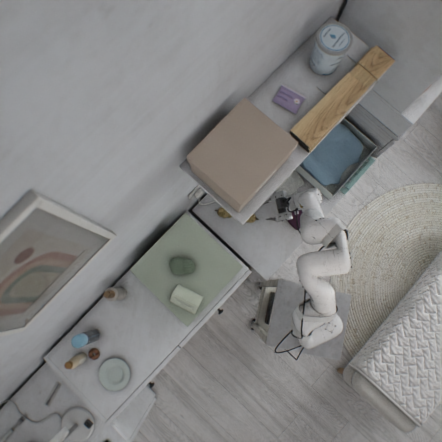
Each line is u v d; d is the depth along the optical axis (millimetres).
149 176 1036
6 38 387
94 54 515
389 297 2420
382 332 2046
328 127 1158
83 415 1580
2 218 619
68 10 425
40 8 394
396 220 2516
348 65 1233
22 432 1580
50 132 563
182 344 1562
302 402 2310
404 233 2501
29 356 1403
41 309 1058
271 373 2342
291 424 2285
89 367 1540
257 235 1714
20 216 622
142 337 1564
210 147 1039
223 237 1712
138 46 580
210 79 884
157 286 1432
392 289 2430
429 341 1936
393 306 2409
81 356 1494
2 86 429
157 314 1581
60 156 630
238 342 2376
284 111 1201
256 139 1043
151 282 1435
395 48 1228
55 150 606
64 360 1544
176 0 568
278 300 1639
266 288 2222
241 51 904
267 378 2336
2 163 526
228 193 1015
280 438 2270
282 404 2307
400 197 2545
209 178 1031
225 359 2357
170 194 1329
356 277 2444
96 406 1512
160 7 551
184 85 802
